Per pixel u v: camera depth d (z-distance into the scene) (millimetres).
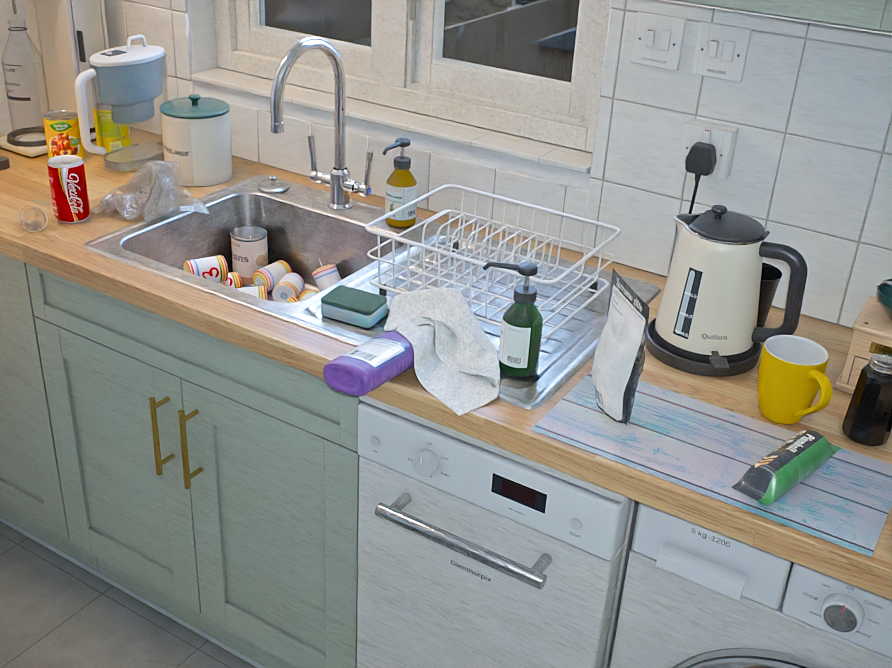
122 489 2092
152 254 1976
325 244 2092
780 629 1377
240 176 2235
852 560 1200
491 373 1494
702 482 1312
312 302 1707
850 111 1592
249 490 1861
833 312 1729
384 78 2141
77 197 1939
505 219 2014
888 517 1268
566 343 1637
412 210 2003
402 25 2068
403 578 1692
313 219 2087
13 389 2172
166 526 2056
